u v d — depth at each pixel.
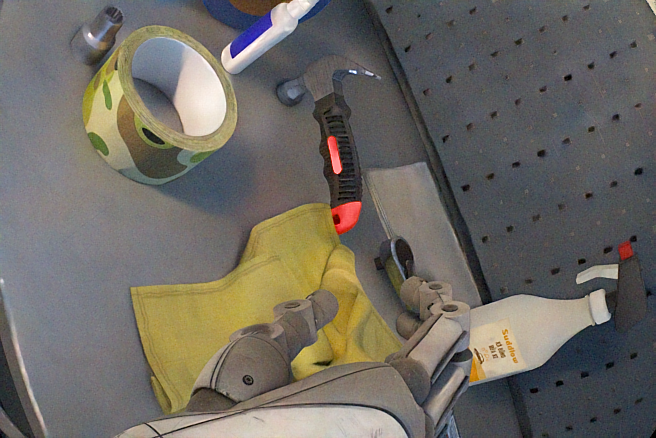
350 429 0.142
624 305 0.440
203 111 0.372
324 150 0.462
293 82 0.496
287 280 0.375
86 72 0.329
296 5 0.410
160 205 0.343
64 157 0.294
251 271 0.354
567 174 0.620
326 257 0.464
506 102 0.666
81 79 0.323
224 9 0.463
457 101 0.709
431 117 0.735
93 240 0.291
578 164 0.610
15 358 0.224
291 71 0.543
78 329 0.261
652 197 0.547
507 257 0.673
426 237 0.629
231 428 0.133
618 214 0.578
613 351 0.579
